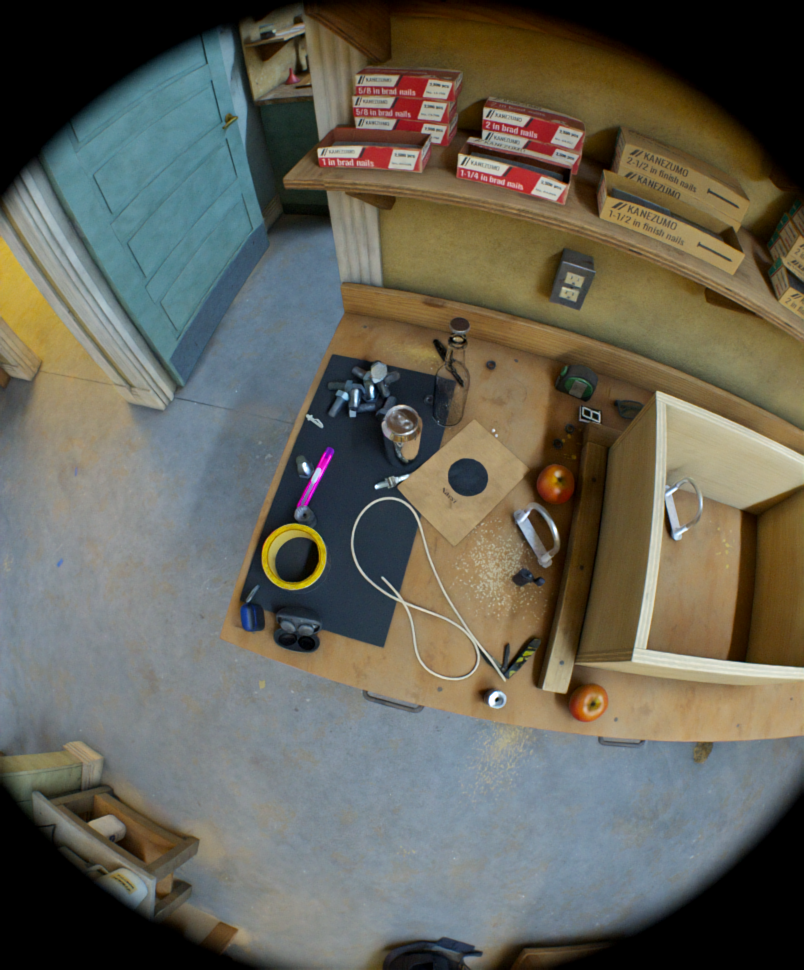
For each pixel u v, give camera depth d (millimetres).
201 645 1567
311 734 1461
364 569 785
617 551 658
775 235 432
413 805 1364
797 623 566
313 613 731
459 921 1146
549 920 1116
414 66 428
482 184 459
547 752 1423
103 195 991
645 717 682
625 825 1277
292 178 472
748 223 466
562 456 858
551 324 902
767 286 426
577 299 755
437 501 827
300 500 822
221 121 1350
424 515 817
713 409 872
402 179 462
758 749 1320
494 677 722
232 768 1400
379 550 797
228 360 2002
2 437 1913
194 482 1794
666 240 429
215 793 1356
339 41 381
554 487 770
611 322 832
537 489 805
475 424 879
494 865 1254
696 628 734
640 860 1196
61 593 1615
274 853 1270
